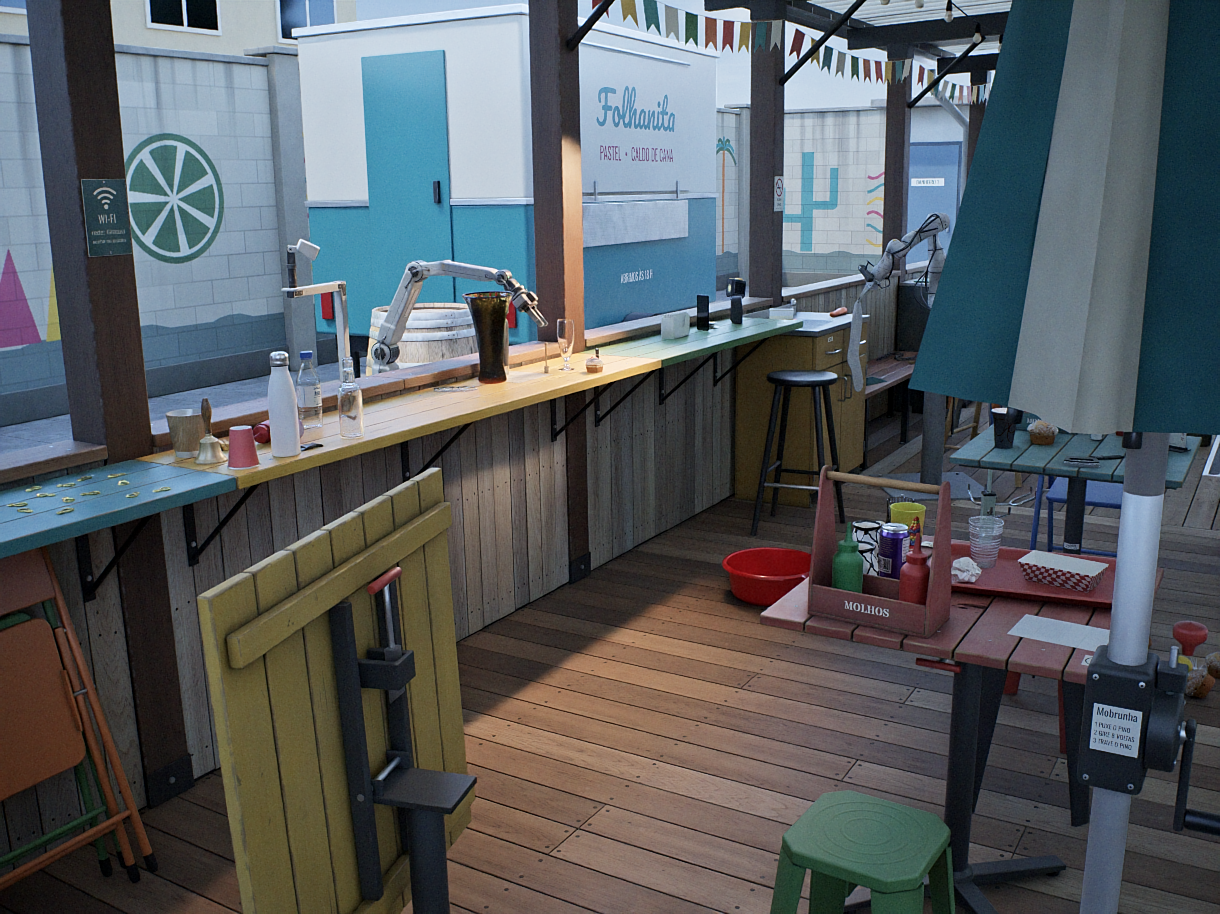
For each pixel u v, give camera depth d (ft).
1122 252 3.057
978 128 32.154
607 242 28.038
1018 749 10.929
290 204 33.803
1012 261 3.544
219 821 9.848
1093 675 3.763
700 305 17.351
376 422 10.865
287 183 33.611
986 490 16.769
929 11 25.785
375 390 11.950
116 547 9.508
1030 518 18.437
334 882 5.650
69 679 8.760
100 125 8.927
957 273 3.631
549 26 14.144
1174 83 3.081
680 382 17.170
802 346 18.704
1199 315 3.134
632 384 16.643
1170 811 9.736
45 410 28.025
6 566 8.484
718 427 19.260
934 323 3.692
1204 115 3.068
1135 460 3.616
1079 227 3.237
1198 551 16.632
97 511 7.942
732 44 18.042
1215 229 3.079
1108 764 3.799
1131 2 2.942
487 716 11.812
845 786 10.310
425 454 12.853
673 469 18.022
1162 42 3.058
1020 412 3.598
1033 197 3.483
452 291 26.163
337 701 5.651
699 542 17.488
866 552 8.016
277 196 33.677
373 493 12.184
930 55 32.161
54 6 8.549
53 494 8.386
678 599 15.089
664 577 15.944
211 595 4.678
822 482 7.646
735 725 11.531
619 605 14.909
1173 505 19.035
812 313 20.994
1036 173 3.470
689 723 11.592
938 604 7.381
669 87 30.238
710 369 18.773
